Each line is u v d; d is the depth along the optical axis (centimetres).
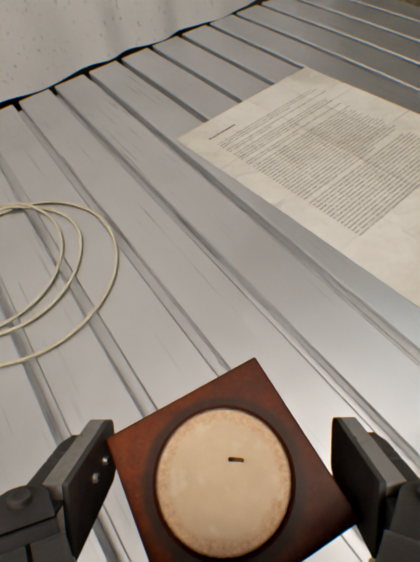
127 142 40.1
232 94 44.0
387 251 28.4
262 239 30.3
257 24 55.8
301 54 47.9
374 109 39.3
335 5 56.4
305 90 42.7
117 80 48.6
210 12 56.1
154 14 51.5
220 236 30.9
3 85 47.4
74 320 27.6
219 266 30.7
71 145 40.9
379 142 36.0
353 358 23.8
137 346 25.8
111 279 29.1
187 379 24.1
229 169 35.7
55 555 5.7
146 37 53.4
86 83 49.1
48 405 25.2
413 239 28.8
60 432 24.1
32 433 23.0
